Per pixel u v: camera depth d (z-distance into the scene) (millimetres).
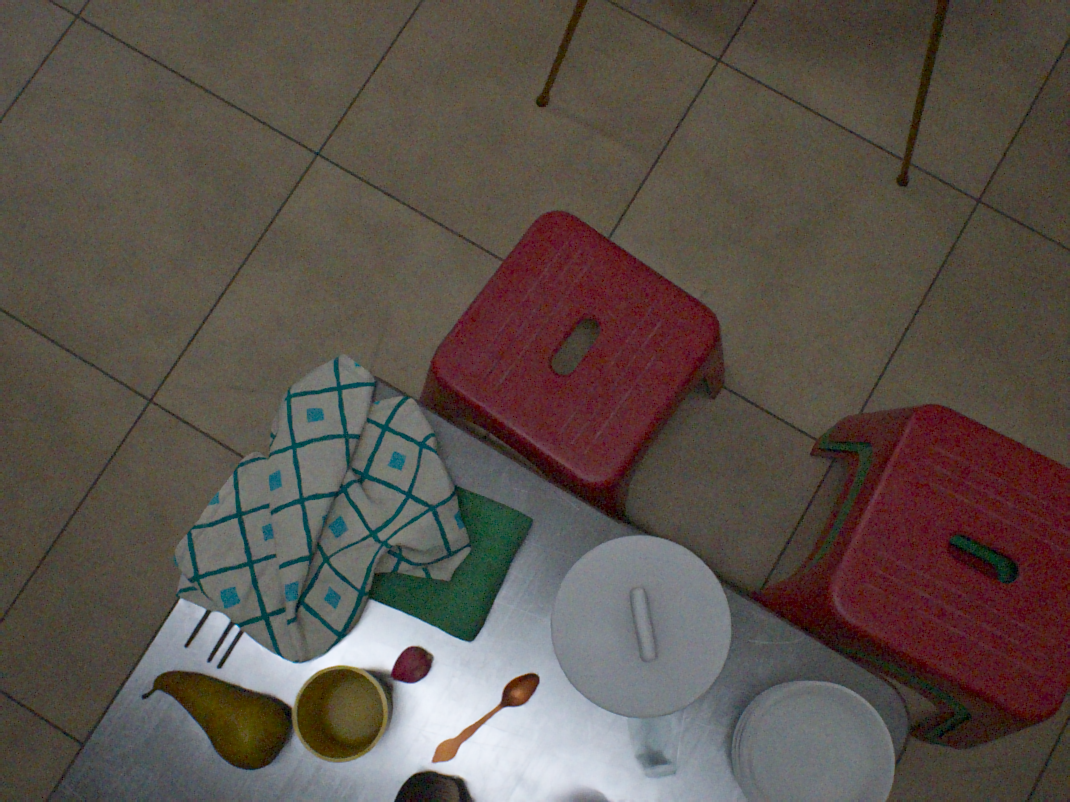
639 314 1358
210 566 1078
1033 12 1709
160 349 1617
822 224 1647
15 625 1545
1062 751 1507
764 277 1632
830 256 1638
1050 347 1611
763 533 1563
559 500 1108
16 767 1509
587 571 871
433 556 1059
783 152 1668
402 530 1042
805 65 1694
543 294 1363
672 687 854
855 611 1189
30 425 1597
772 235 1644
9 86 1694
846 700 974
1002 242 1641
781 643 1081
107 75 1697
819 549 1327
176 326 1623
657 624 860
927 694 1305
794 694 983
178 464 1585
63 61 1701
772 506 1570
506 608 1089
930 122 1676
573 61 1697
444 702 1073
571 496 1109
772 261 1637
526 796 1056
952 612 1189
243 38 1707
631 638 858
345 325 1622
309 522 1067
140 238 1648
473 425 1594
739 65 1695
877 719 958
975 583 1194
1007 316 1620
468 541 1072
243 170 1667
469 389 1341
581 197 1657
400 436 1104
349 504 1087
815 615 1229
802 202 1654
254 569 1079
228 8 1716
